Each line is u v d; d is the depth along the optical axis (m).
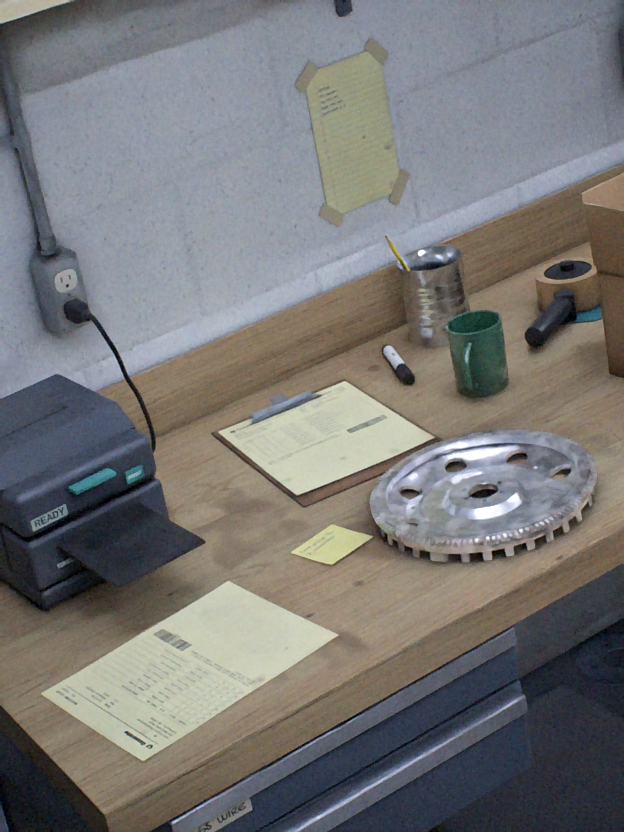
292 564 2.138
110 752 1.852
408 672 1.930
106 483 2.159
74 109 2.382
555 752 2.806
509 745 2.088
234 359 2.606
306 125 2.588
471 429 2.375
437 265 2.704
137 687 1.956
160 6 2.416
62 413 2.232
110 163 2.430
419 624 1.955
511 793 2.736
